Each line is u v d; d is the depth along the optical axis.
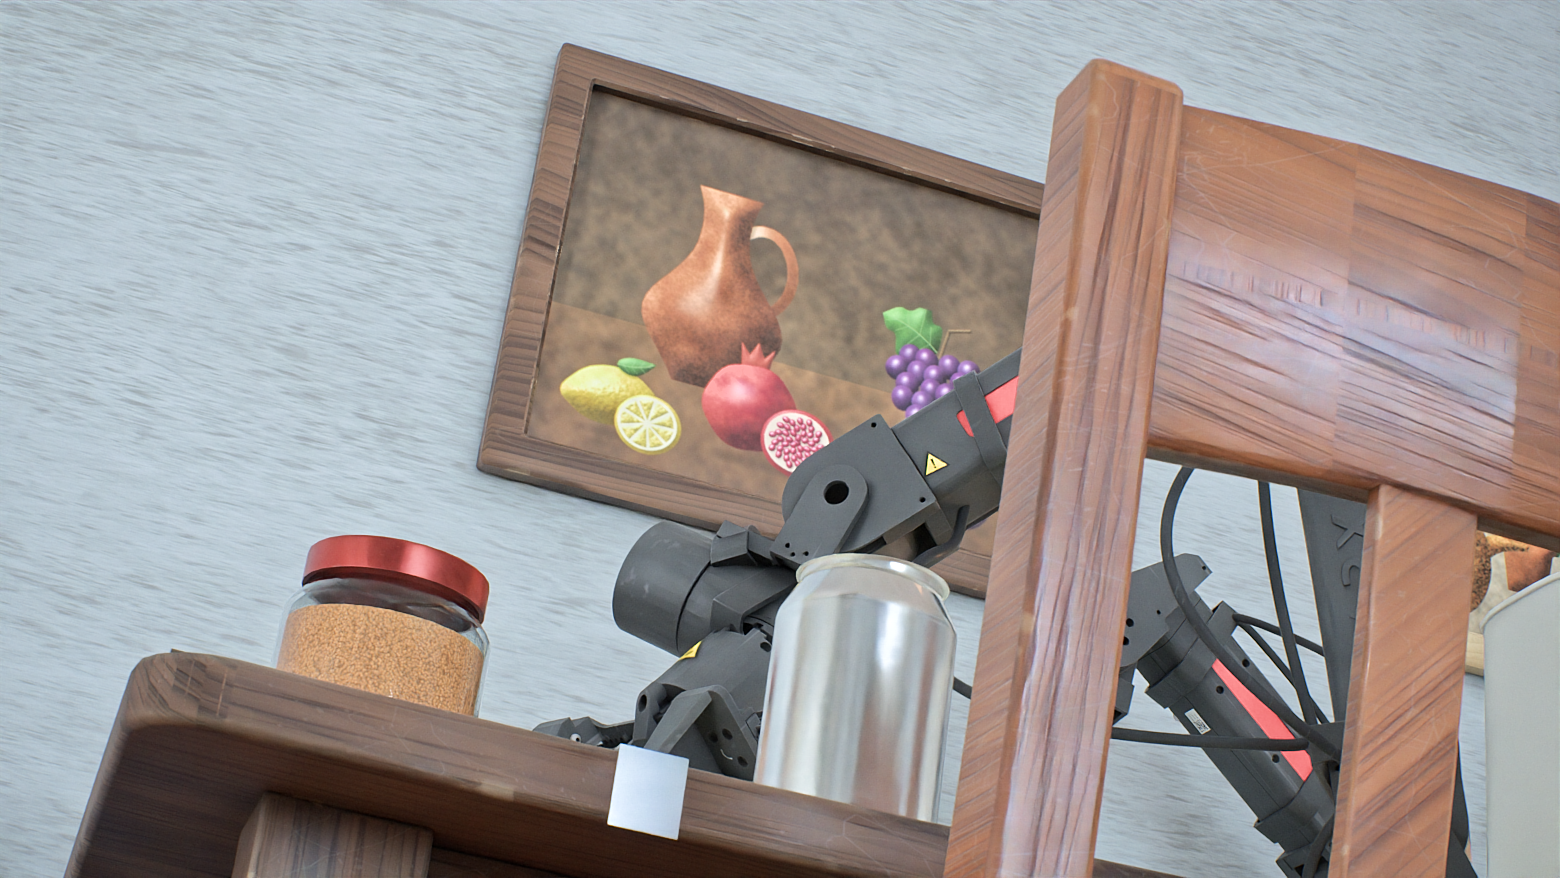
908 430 1.302
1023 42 2.020
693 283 1.836
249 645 1.645
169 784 0.813
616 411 1.780
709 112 1.880
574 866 0.831
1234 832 1.823
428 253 1.788
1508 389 0.682
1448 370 0.679
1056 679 0.625
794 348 1.842
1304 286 0.678
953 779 1.768
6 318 1.671
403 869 0.804
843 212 1.897
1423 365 0.678
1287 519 1.935
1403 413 0.673
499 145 1.837
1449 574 0.667
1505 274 0.692
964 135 1.968
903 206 1.916
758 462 1.800
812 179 1.899
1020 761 0.616
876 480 1.290
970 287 1.909
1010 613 0.637
